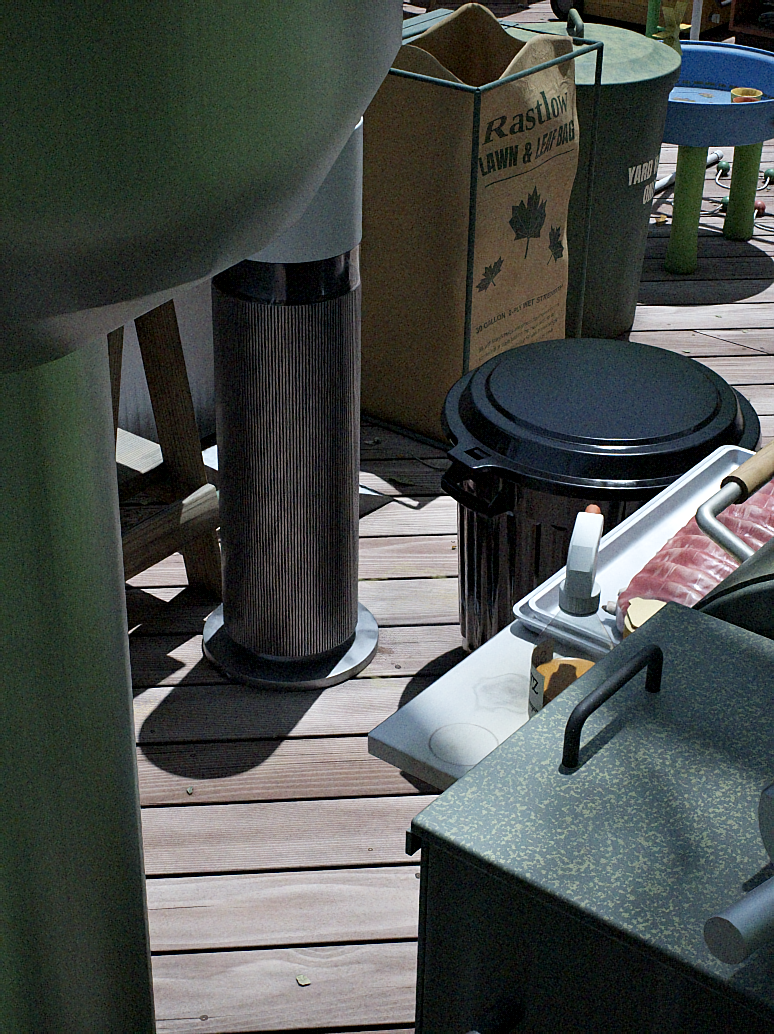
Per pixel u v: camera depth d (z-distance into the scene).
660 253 4.768
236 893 2.523
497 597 2.770
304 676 2.961
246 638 2.975
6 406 0.346
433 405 3.730
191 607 3.182
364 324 3.766
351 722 2.886
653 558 1.755
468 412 2.720
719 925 0.859
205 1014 2.318
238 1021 2.308
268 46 0.276
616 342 2.899
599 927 0.942
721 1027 0.920
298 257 2.602
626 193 4.041
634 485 2.560
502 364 2.816
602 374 2.789
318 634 2.956
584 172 3.971
